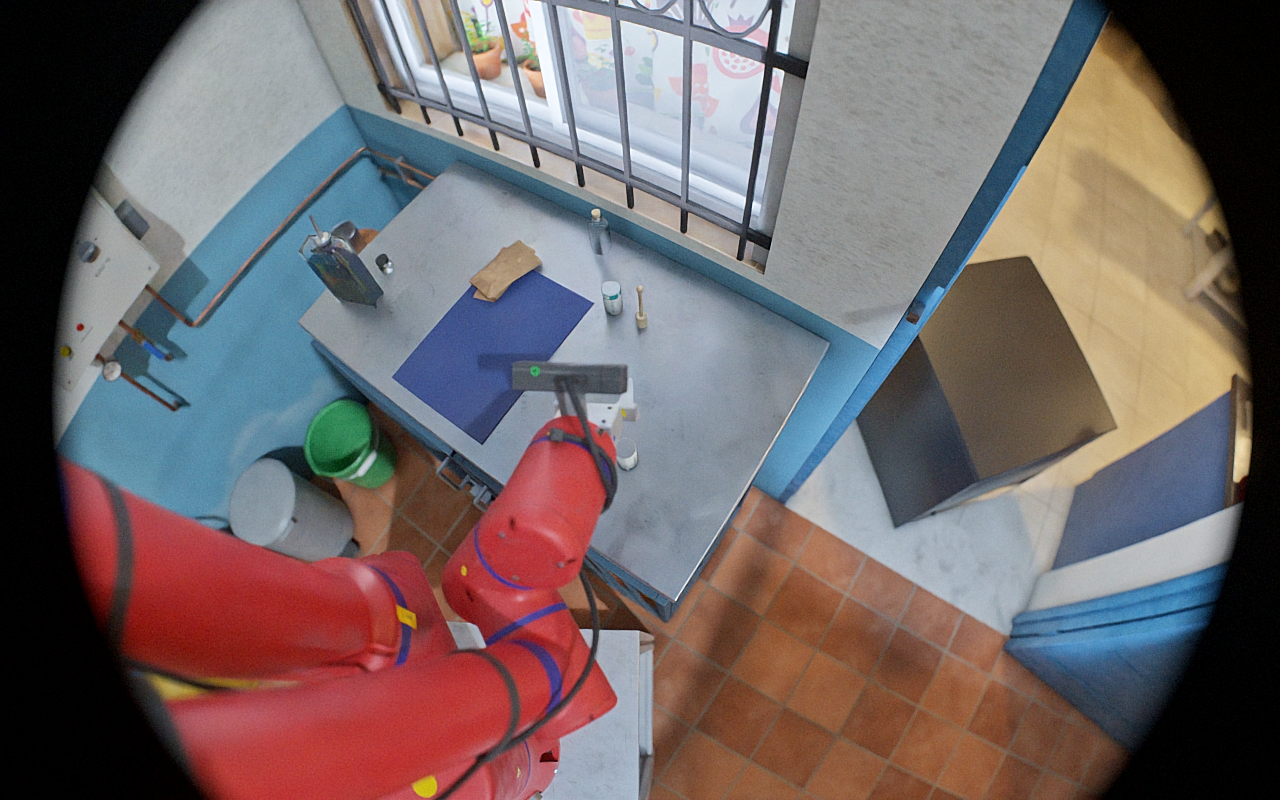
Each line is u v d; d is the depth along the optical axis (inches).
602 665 31.50
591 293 39.64
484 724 14.44
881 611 64.17
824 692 60.49
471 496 72.05
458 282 40.54
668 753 58.28
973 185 21.42
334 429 69.69
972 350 52.71
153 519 9.92
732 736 58.86
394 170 56.15
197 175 38.43
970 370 51.77
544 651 19.76
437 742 12.35
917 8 16.51
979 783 53.55
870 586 65.56
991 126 18.61
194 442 51.55
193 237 41.27
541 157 41.53
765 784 56.17
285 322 57.36
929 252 26.14
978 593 64.13
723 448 34.56
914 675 60.50
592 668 21.26
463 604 22.77
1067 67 14.43
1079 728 54.59
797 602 65.25
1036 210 91.58
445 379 37.03
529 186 43.65
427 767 11.93
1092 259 86.70
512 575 20.19
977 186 21.33
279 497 55.60
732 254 36.85
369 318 39.57
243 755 7.26
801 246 31.74
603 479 21.80
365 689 11.58
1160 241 89.46
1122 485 56.14
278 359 58.85
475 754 14.44
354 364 37.95
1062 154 99.40
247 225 46.51
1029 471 54.99
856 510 69.71
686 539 32.31
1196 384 75.03
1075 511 65.55
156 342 42.12
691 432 35.07
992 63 16.42
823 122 23.78
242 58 35.90
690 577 31.40
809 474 62.26
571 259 40.99
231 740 7.28
